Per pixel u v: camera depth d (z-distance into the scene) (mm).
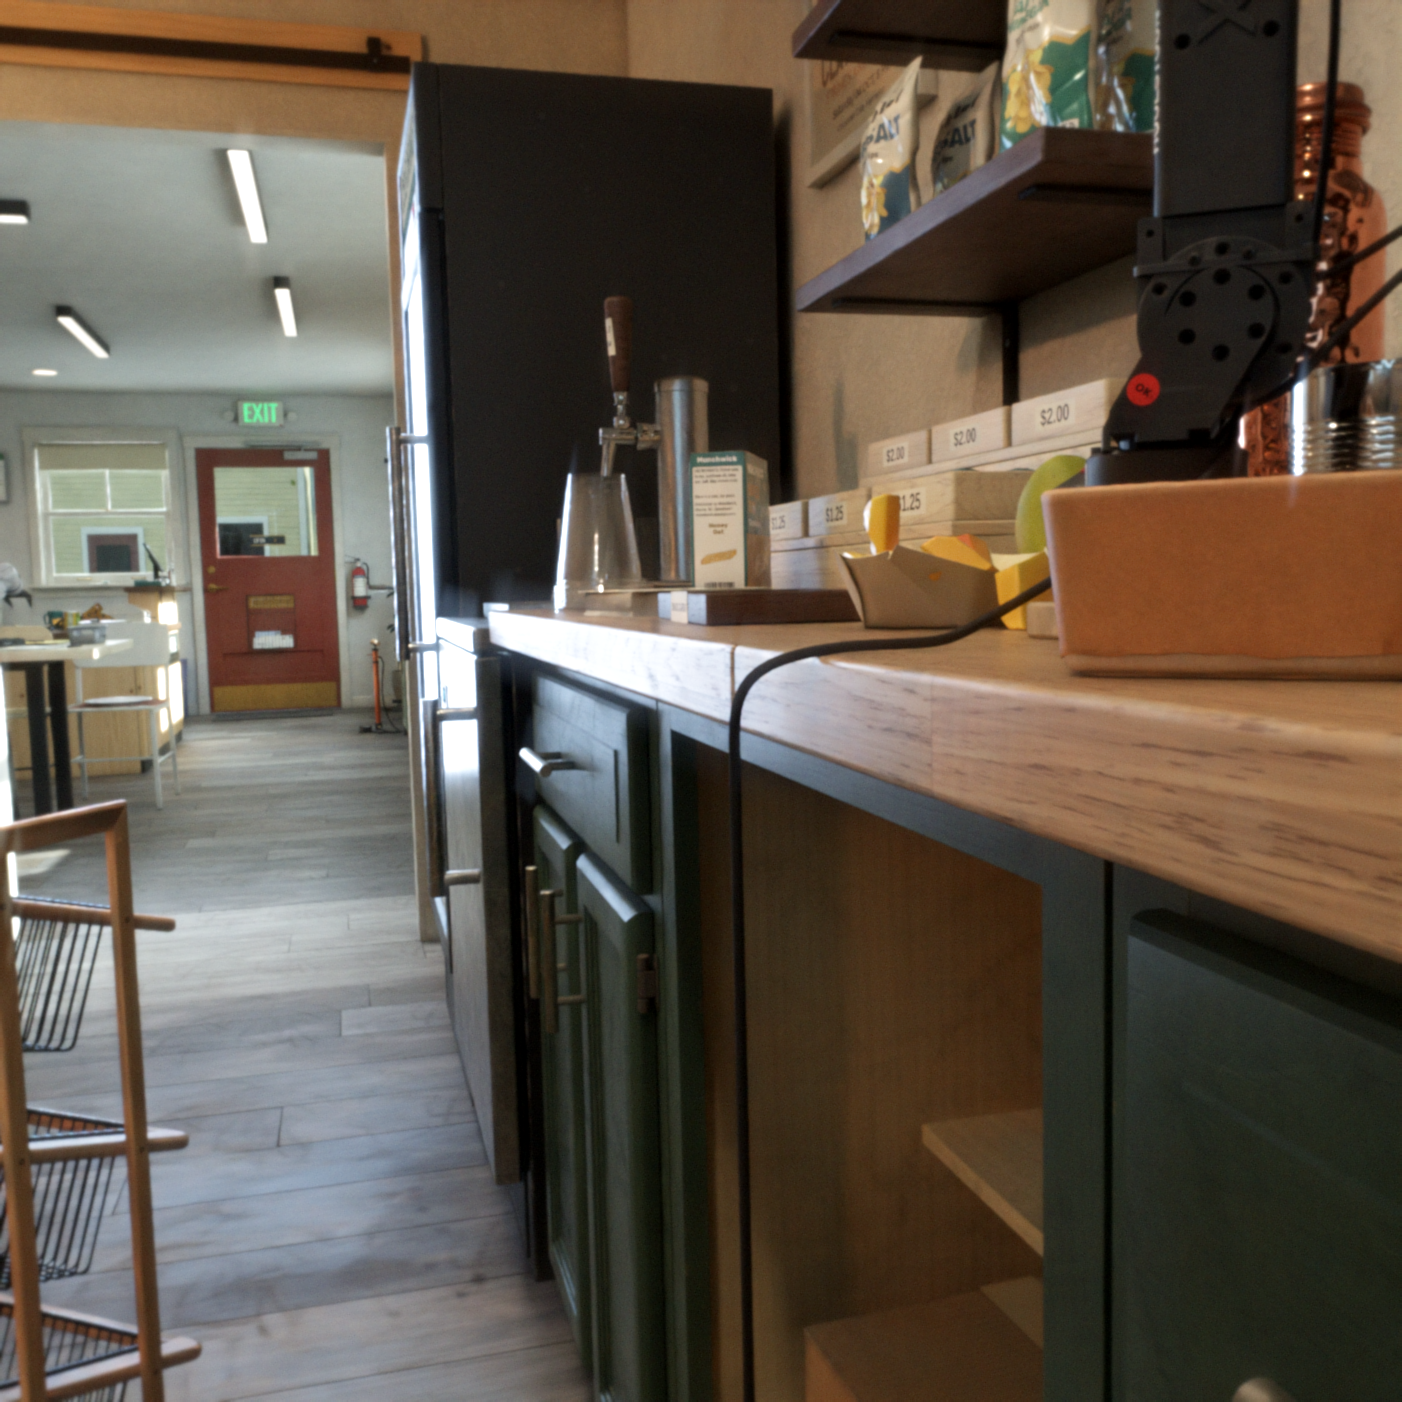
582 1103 1328
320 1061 2640
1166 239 502
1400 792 211
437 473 2168
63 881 4373
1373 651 308
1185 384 489
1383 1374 272
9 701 6800
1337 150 673
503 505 2200
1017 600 503
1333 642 311
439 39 3350
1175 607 326
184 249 5869
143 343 8033
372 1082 2521
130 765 6975
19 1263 1090
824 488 2218
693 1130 969
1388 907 214
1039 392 1527
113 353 8339
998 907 1048
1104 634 336
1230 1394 321
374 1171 2135
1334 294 667
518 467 2202
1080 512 333
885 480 1522
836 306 1525
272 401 10201
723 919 989
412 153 2253
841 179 2081
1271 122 483
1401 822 211
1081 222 1204
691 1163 970
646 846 1016
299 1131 2300
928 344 1806
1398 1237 266
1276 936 328
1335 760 224
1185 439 493
